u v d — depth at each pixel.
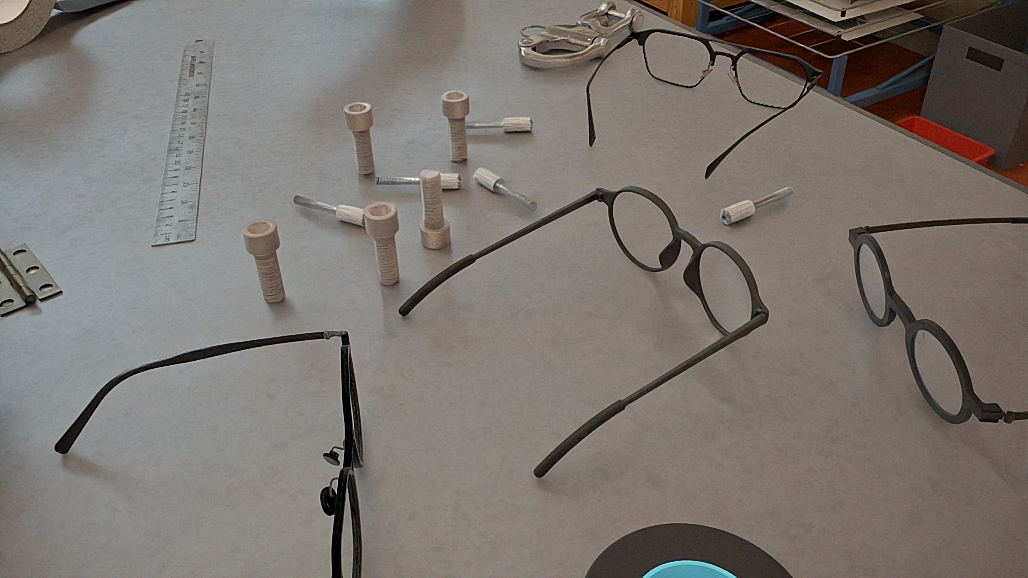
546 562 0.367
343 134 0.662
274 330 0.487
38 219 0.581
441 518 0.386
